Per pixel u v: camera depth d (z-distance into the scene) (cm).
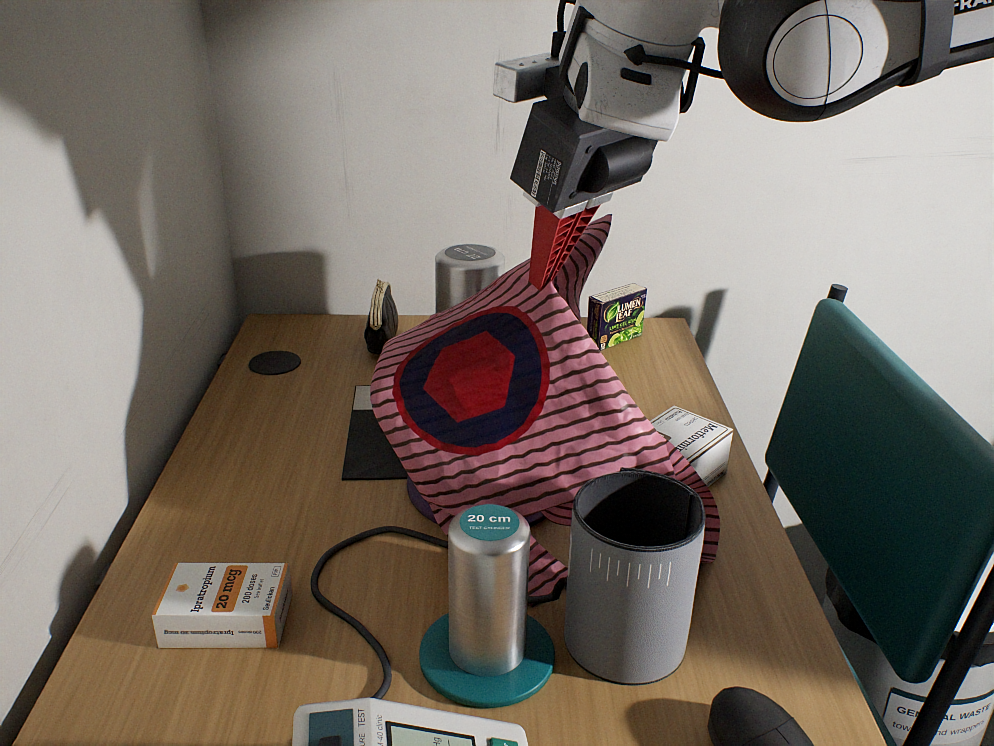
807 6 50.3
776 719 65.5
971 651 88.8
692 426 97.2
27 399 72.9
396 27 118.8
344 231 131.4
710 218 131.0
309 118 124.1
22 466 72.2
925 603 90.8
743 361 141.7
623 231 131.8
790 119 56.2
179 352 109.9
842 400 110.2
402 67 121.1
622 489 75.8
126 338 93.3
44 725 68.4
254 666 73.9
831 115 55.6
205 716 69.4
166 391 105.4
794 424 121.6
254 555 86.1
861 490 104.2
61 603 79.2
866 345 107.1
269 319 133.1
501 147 126.1
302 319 133.2
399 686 72.3
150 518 90.9
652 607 69.0
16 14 70.5
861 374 106.6
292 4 117.4
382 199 129.3
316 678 72.9
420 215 130.5
